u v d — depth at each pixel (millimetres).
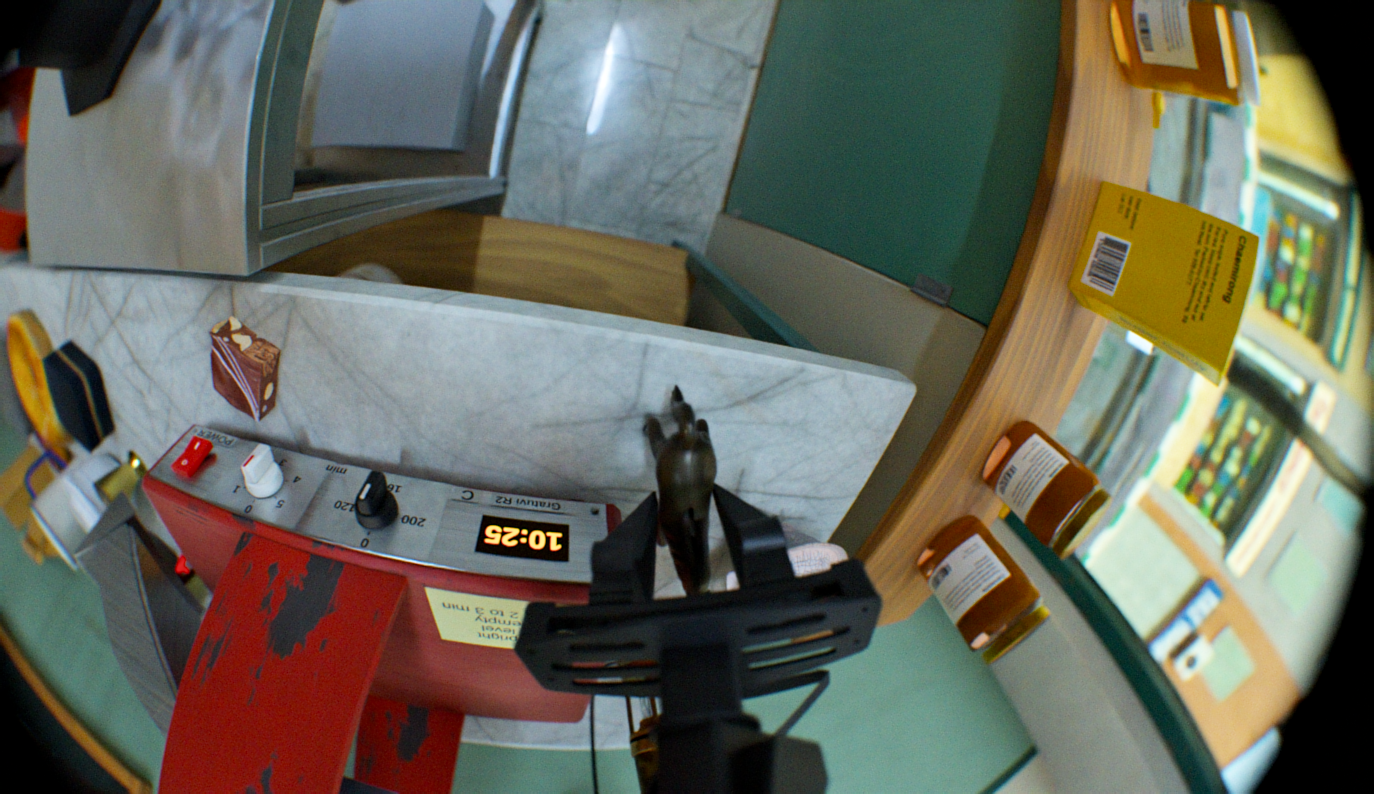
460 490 244
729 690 112
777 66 688
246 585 128
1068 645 405
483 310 220
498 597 197
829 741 446
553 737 397
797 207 595
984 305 268
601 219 960
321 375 215
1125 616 433
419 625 207
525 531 231
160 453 209
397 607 167
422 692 270
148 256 124
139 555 126
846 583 138
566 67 765
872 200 419
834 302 484
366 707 263
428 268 777
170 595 152
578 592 207
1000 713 448
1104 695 274
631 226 980
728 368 258
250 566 138
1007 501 274
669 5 715
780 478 315
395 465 257
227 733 60
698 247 1030
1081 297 220
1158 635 2862
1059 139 170
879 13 367
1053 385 278
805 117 578
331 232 243
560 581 207
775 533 166
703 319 976
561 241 803
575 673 143
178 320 167
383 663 237
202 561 163
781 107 666
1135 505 4682
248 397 189
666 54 780
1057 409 299
